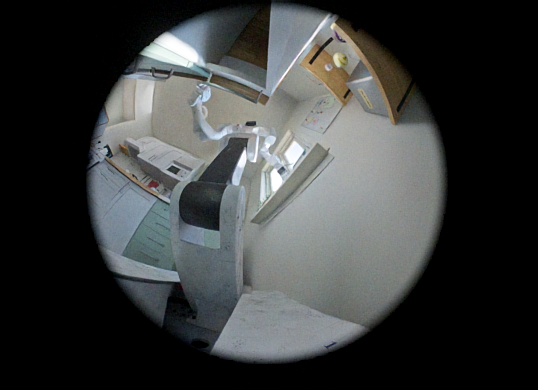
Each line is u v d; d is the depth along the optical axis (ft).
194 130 1.757
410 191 0.342
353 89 0.700
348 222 0.950
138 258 0.695
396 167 0.528
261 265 2.176
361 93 0.648
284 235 2.009
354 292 0.403
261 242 2.763
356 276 0.509
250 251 3.159
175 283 0.616
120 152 2.128
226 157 1.157
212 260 0.533
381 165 0.722
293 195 2.294
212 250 0.548
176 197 0.574
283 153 5.230
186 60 0.259
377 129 0.789
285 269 1.463
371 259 0.483
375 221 0.636
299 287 0.998
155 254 1.083
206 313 0.363
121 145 1.988
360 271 0.508
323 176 1.683
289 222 2.064
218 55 0.426
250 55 0.533
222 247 0.563
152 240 1.181
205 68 0.464
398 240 0.324
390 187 0.572
